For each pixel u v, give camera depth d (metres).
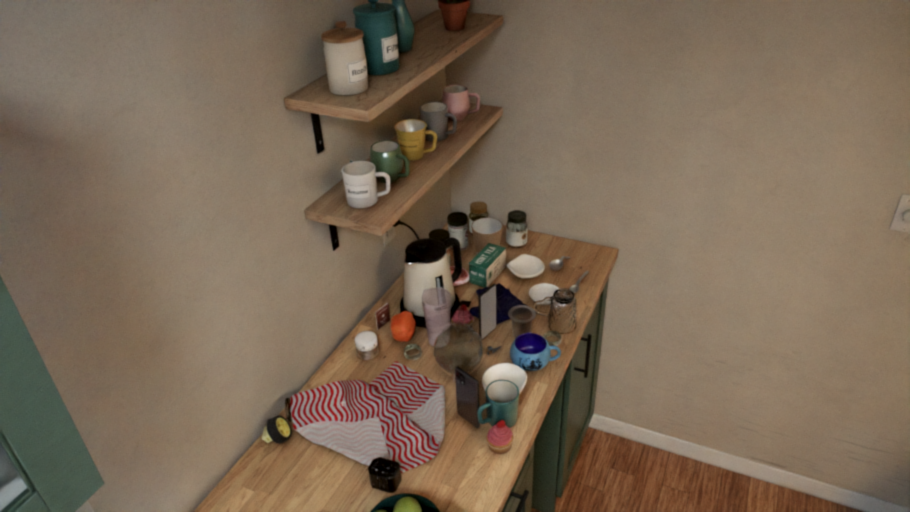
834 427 2.323
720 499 2.501
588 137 2.153
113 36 1.096
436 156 1.897
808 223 1.997
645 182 2.150
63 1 1.007
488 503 1.491
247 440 1.659
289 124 1.557
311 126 1.636
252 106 1.431
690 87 1.938
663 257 2.263
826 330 2.149
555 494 2.409
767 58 1.813
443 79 2.248
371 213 1.649
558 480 2.370
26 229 1.028
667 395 2.563
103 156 1.125
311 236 1.732
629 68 1.984
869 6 1.655
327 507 1.497
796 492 2.514
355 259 1.961
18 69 0.967
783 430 2.420
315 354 1.867
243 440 1.644
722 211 2.091
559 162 2.243
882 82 1.728
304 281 1.744
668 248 2.237
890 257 1.946
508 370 1.803
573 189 2.274
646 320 2.425
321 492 1.530
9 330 0.716
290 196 1.616
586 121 2.127
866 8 1.660
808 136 1.871
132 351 1.268
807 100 1.825
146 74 1.170
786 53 1.787
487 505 1.487
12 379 0.730
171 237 1.299
